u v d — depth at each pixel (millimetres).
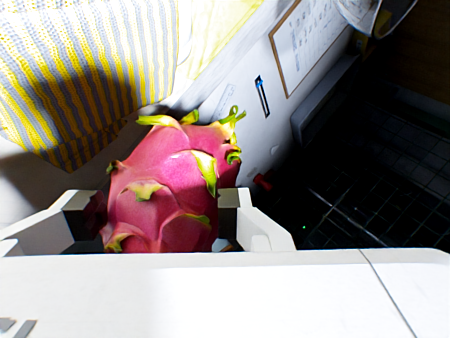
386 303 53
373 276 59
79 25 146
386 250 67
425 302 53
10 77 147
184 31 209
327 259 63
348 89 836
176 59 215
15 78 149
